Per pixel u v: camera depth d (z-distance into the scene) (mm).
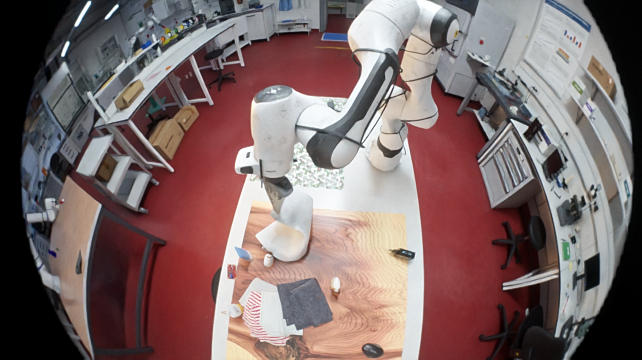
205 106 2348
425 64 440
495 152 1510
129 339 540
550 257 797
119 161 1179
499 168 1429
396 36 281
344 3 4919
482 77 1594
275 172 383
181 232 1359
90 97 656
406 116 595
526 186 1073
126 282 938
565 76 599
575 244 459
